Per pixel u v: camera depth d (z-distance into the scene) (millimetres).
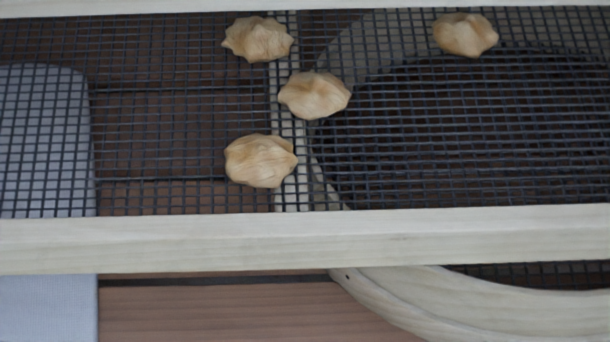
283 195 689
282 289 848
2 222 645
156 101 970
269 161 689
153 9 508
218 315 833
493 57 764
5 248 640
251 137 703
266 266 661
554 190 891
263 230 641
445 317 796
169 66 997
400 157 930
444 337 807
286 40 762
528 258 664
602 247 659
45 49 1012
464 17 770
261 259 656
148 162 927
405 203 883
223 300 841
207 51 1009
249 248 647
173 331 824
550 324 774
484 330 790
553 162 937
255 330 825
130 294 844
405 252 655
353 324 828
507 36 998
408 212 649
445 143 716
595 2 512
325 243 646
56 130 911
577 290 832
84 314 828
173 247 644
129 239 639
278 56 758
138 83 993
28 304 823
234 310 836
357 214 649
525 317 770
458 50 757
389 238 644
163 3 505
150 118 958
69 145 908
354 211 650
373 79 988
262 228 642
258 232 640
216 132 948
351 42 774
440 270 762
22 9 505
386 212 649
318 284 850
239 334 822
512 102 970
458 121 956
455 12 793
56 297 831
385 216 648
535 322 773
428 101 970
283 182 696
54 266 655
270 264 660
